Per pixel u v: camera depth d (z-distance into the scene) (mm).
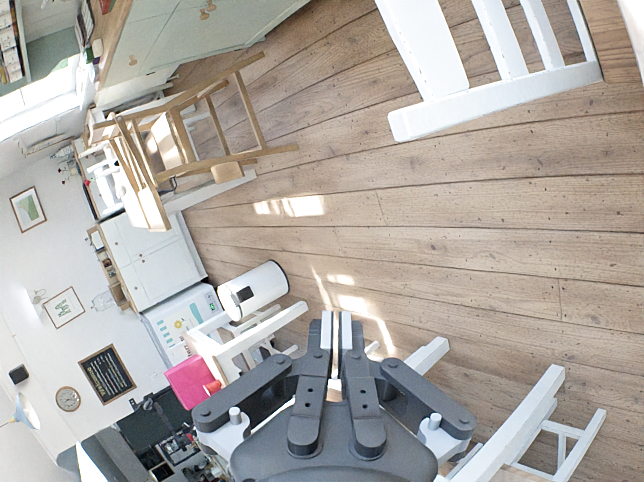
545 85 456
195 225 4138
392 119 376
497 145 1248
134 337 4505
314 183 2169
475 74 1186
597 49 510
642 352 1058
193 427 2933
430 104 373
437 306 1829
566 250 1195
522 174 1220
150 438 4717
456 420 168
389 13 354
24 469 2807
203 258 4408
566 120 1012
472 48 1143
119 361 4393
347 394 186
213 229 3740
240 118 2482
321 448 156
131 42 1164
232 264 3728
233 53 2217
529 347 1481
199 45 1570
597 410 1271
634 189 919
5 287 3605
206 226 3865
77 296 4081
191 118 2692
